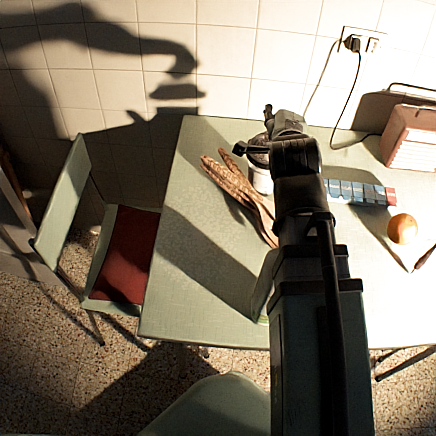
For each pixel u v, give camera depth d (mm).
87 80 1015
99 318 1372
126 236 1081
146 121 1114
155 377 1218
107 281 983
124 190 1391
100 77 1004
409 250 760
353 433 259
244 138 1003
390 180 908
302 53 883
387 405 1099
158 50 923
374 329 637
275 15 815
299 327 331
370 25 794
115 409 1115
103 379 1196
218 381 457
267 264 532
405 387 1141
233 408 428
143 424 1082
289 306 345
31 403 1083
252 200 813
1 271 1467
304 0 776
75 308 1394
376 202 833
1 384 1115
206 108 1053
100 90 1039
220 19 840
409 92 917
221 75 963
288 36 853
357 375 296
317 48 866
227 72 953
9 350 1225
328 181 865
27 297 1405
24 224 1081
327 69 907
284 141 508
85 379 1188
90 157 1268
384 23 782
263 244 778
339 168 934
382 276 719
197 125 1035
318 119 1035
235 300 690
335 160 953
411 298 677
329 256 348
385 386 1157
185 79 984
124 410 1116
